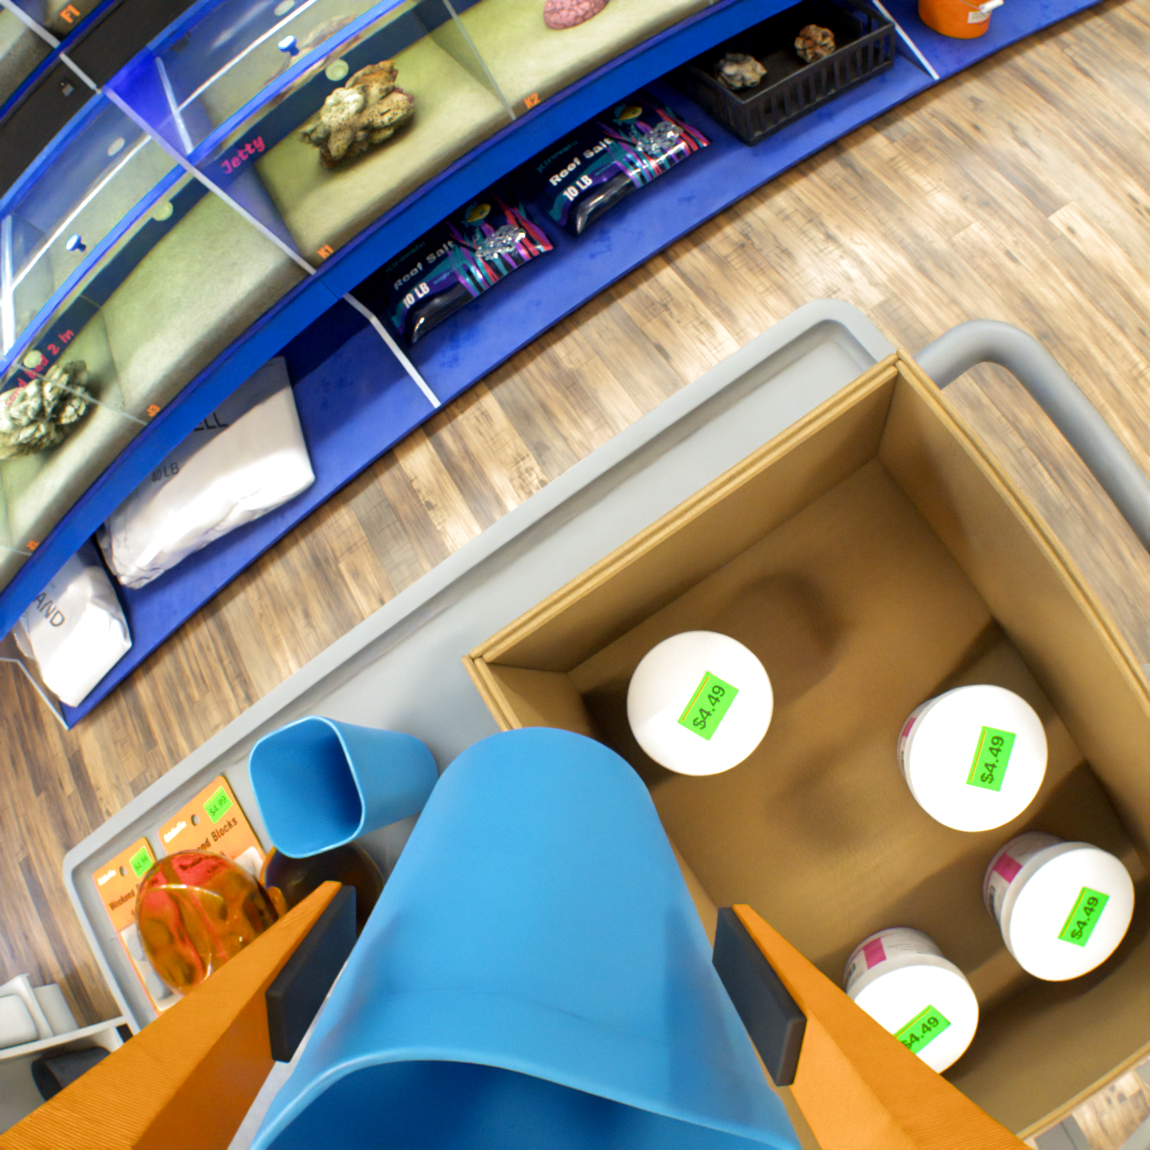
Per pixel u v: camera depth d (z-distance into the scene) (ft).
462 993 0.225
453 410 4.586
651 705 1.034
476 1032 0.205
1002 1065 0.798
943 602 1.170
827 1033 0.185
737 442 1.339
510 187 4.651
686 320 4.267
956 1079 0.846
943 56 3.967
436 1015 0.213
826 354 1.322
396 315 4.600
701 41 3.543
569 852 0.347
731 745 0.992
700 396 1.334
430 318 4.455
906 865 1.100
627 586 0.995
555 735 0.493
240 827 1.474
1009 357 1.223
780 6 3.494
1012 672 1.112
